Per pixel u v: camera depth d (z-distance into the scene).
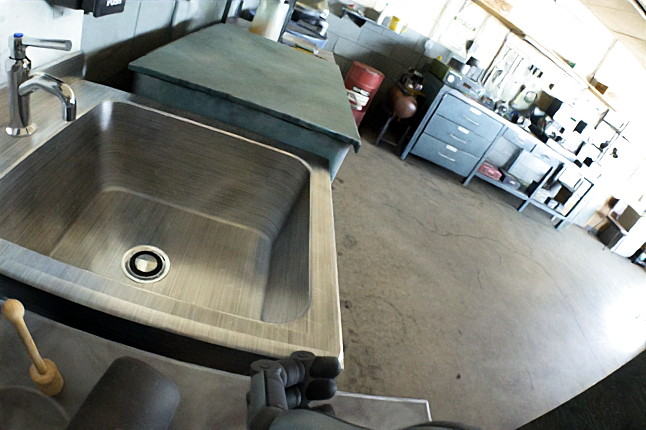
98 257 0.515
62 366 0.205
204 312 0.315
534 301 2.360
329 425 0.114
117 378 0.178
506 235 3.122
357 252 1.943
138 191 0.667
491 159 4.284
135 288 0.300
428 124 3.215
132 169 0.636
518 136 3.281
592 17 2.998
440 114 3.146
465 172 3.568
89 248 0.519
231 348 0.300
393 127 3.928
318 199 0.556
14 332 0.202
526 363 1.753
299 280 0.449
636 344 2.609
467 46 3.360
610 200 4.755
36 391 0.181
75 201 0.529
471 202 3.379
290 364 0.181
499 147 4.166
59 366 0.204
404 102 3.168
